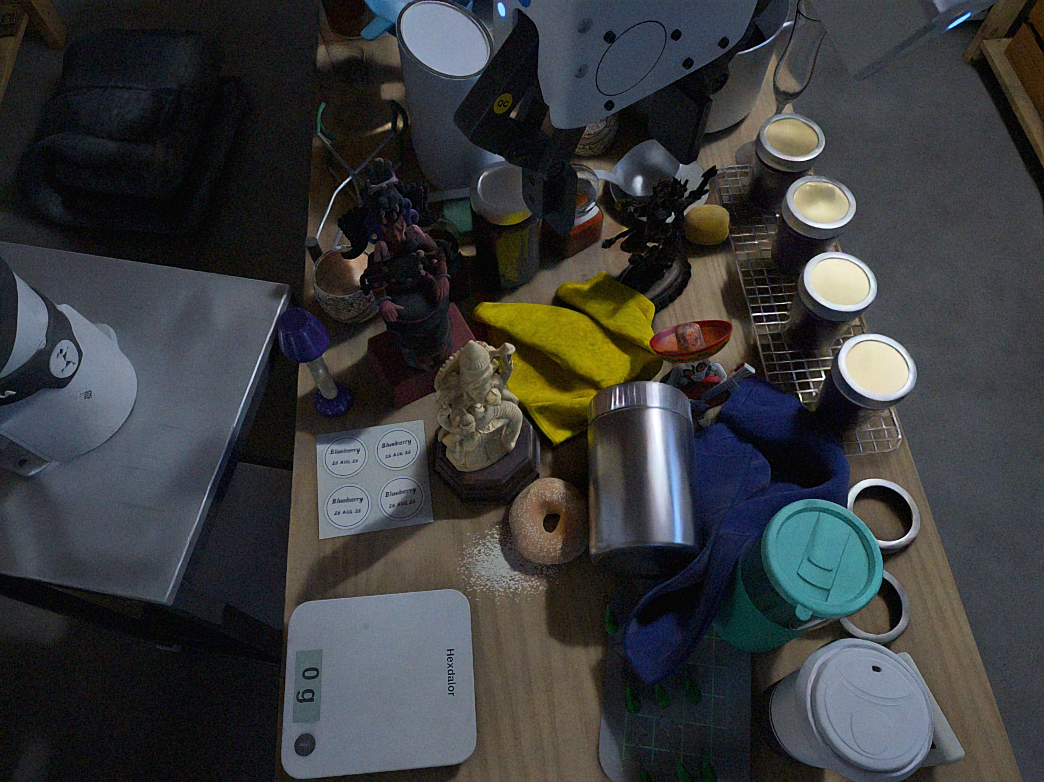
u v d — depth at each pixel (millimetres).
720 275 886
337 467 779
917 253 1953
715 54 302
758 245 886
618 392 710
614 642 696
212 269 1952
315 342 680
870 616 708
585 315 830
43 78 2281
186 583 751
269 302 870
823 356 835
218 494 792
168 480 772
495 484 729
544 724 668
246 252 1975
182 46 1980
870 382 693
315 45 2336
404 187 634
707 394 751
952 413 1744
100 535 747
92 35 2045
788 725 571
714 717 666
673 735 660
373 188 584
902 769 504
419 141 907
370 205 595
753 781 646
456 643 683
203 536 774
